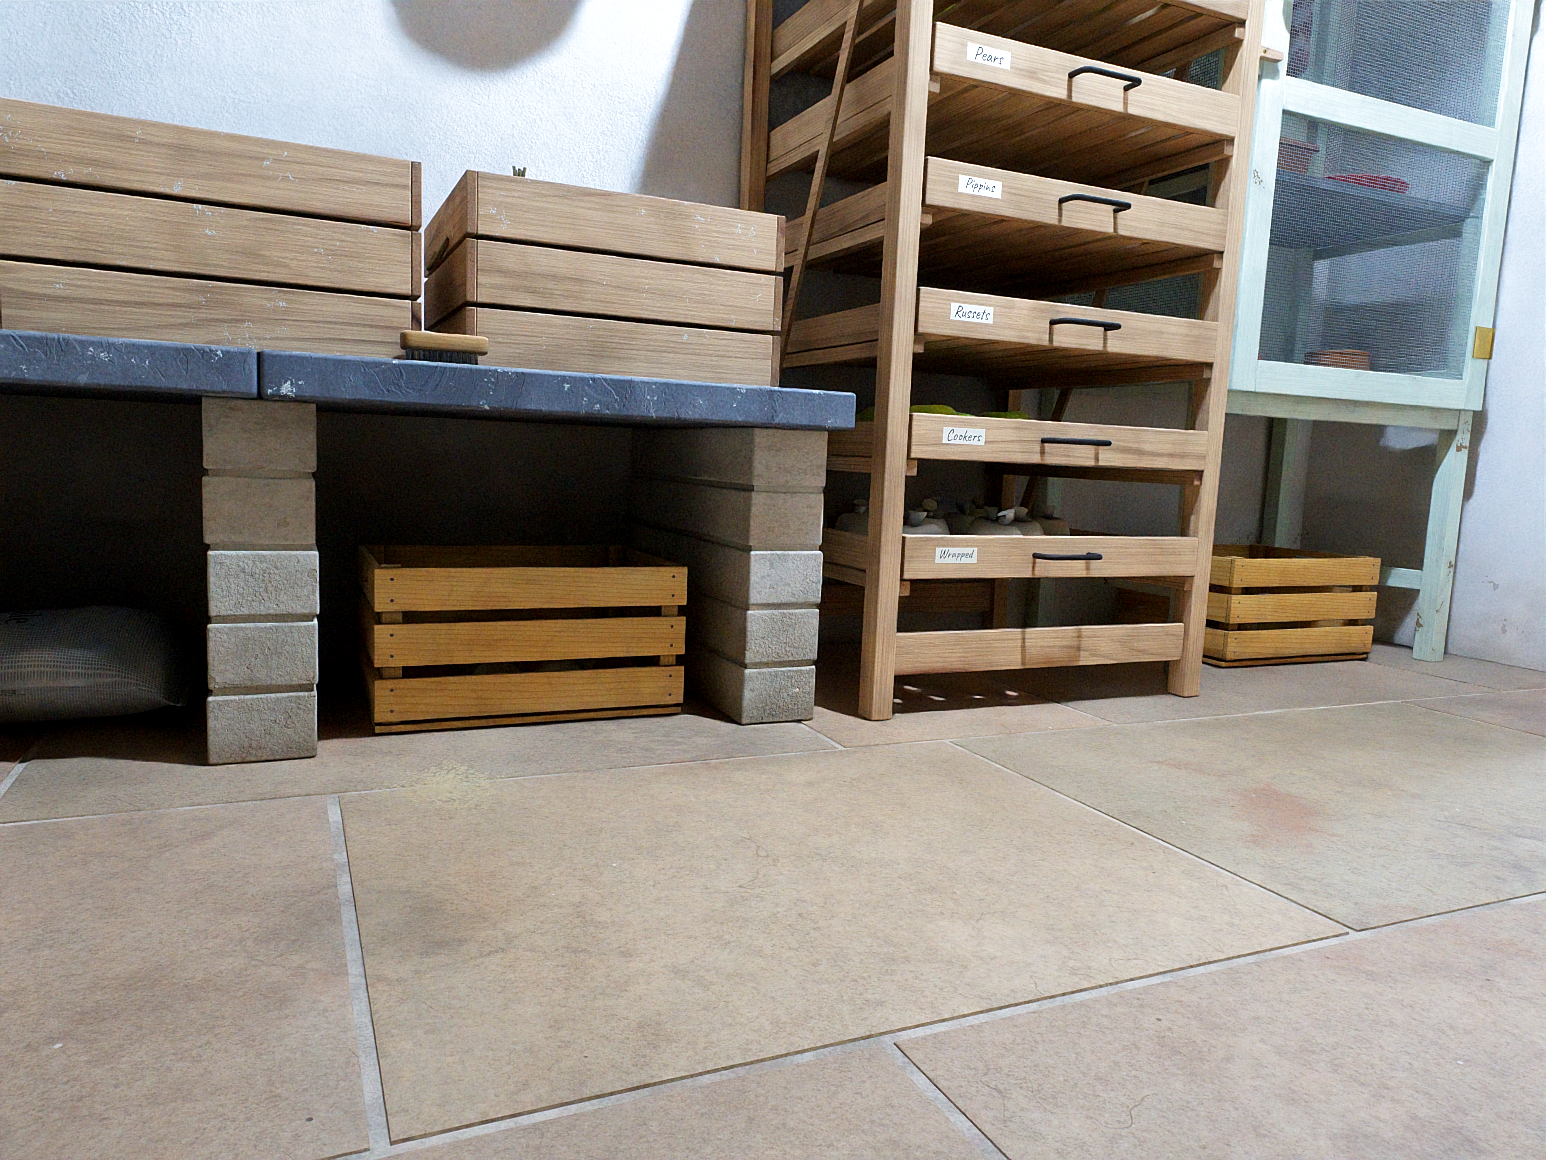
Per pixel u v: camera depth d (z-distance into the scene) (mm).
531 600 1362
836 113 1571
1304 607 2066
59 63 1475
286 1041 648
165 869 893
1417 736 1544
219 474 1138
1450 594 2175
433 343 1186
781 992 729
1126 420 2342
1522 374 2153
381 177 1183
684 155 1854
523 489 1810
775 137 1839
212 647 1153
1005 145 1710
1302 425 2571
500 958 760
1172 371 1723
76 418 1533
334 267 1175
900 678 1788
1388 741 1507
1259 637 2025
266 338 1156
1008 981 759
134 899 834
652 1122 584
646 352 1335
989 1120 600
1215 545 2345
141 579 1591
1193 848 1044
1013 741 1416
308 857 929
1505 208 2063
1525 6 2012
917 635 1514
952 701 1634
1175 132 1608
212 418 1125
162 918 804
